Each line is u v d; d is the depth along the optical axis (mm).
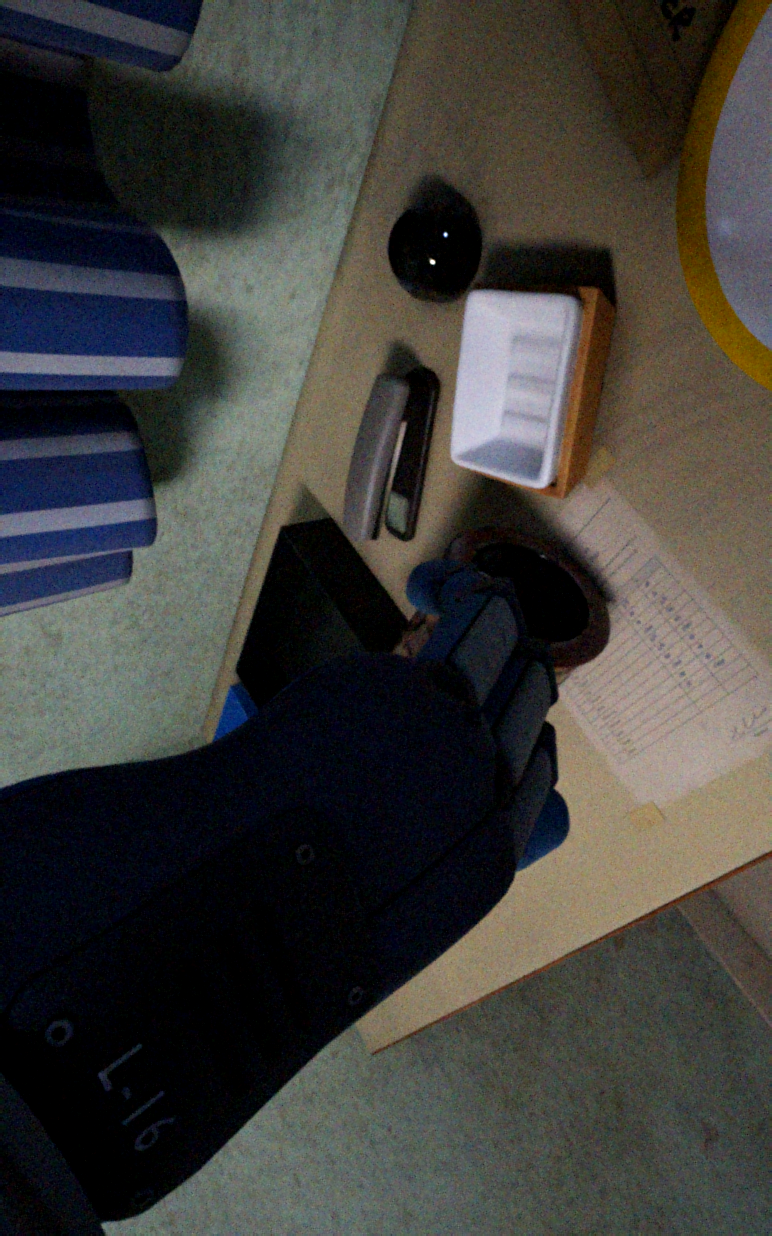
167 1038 74
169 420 641
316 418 683
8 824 79
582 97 392
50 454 423
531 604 491
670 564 418
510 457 451
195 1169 81
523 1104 994
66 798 82
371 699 100
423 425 551
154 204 486
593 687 488
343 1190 864
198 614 914
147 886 78
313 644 790
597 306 378
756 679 393
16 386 352
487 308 432
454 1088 977
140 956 74
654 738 458
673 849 467
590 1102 1026
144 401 610
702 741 430
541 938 600
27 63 377
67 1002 69
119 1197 75
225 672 1035
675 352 385
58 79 388
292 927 85
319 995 89
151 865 79
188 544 793
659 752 457
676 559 414
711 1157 1033
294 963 86
